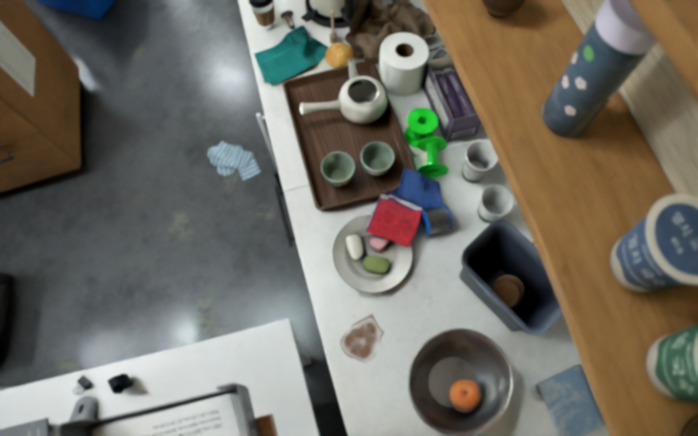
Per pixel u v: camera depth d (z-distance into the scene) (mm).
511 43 661
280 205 1162
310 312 1810
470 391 834
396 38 1072
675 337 449
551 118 587
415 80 1087
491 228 867
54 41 1974
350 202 1007
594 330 506
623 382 483
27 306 1833
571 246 545
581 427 830
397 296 958
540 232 552
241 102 2179
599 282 527
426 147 1056
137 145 2110
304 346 1762
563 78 536
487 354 871
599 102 517
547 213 561
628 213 558
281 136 1104
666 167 578
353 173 1002
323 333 933
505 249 907
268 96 1148
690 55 266
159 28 2378
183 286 1858
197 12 2411
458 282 965
